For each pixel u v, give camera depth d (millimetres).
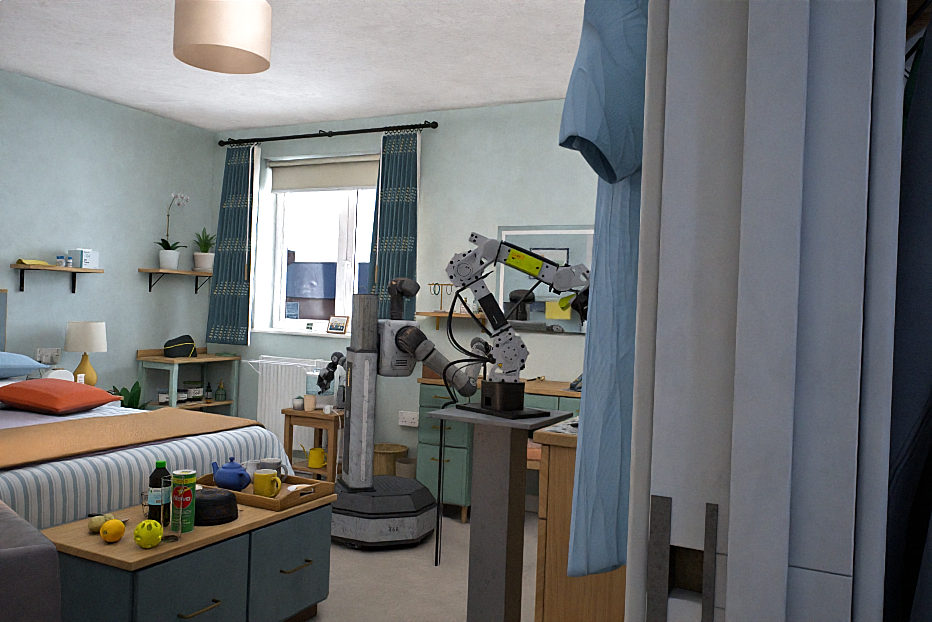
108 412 3485
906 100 969
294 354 5167
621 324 739
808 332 381
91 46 3711
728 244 399
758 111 383
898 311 584
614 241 751
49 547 1301
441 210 4663
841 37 376
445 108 4619
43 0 3147
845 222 374
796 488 382
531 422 1698
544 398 3822
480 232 4539
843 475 373
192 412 3423
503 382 1819
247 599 2417
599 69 703
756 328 382
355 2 3042
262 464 2819
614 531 751
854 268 372
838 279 375
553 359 4315
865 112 371
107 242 4776
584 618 1452
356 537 3523
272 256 5472
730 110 399
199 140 5411
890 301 371
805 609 379
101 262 4743
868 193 378
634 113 682
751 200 384
